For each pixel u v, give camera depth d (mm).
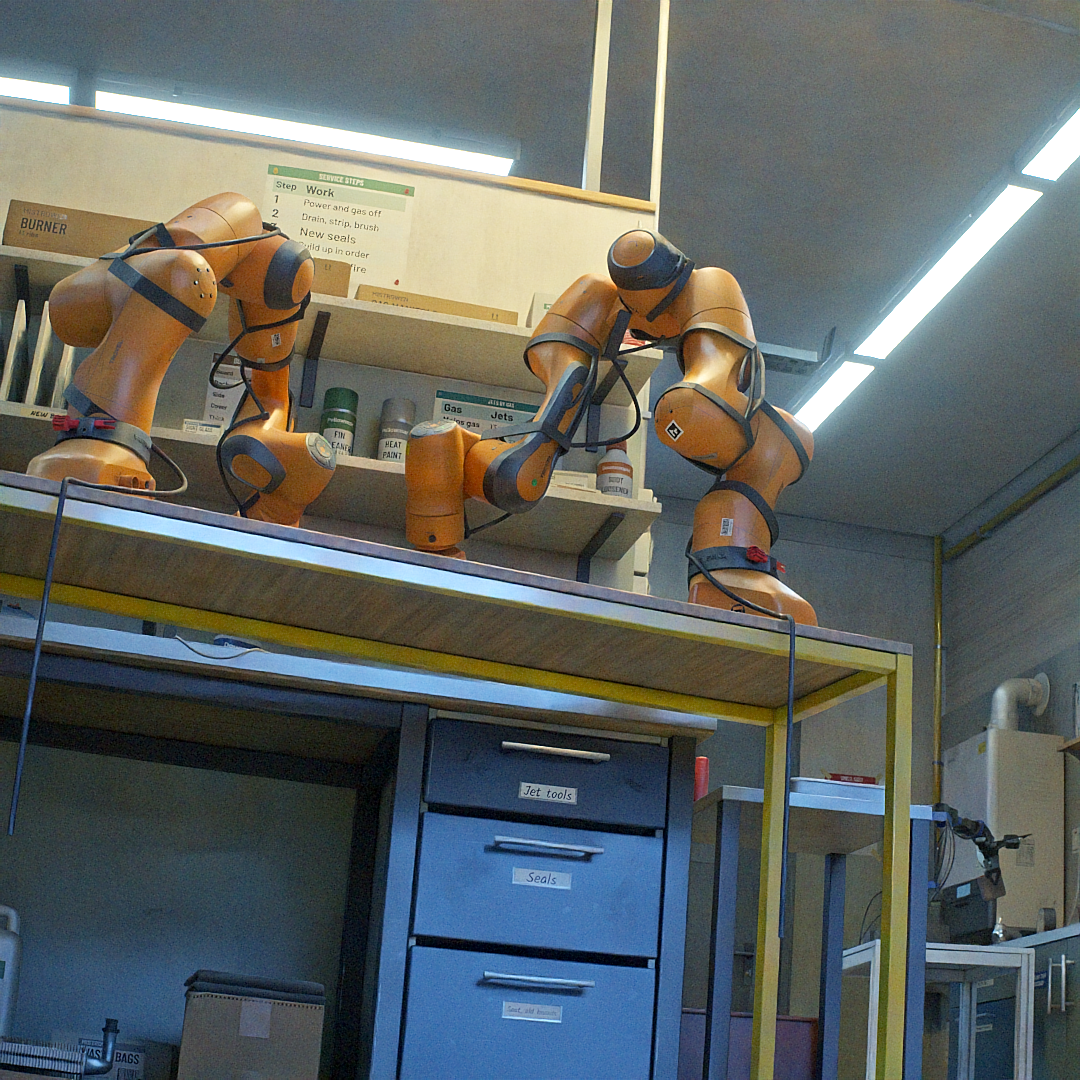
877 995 4805
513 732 2714
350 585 2267
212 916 3068
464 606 2315
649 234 2742
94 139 3502
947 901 6418
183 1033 2476
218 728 2976
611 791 2719
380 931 2587
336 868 3148
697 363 2628
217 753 3095
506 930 2612
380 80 4748
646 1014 2617
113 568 2277
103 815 3081
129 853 3070
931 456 6881
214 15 4500
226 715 2881
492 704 2693
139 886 3056
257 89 4821
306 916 3107
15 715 3025
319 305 3243
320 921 3110
